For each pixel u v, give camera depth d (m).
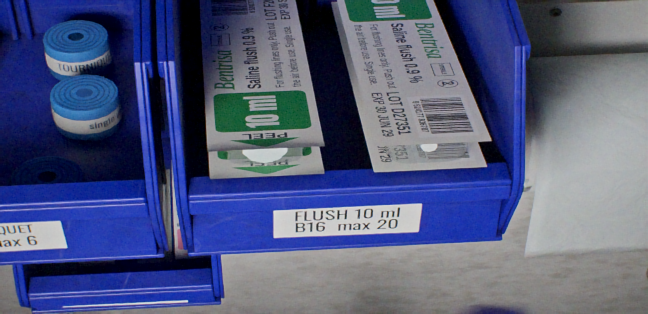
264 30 0.726
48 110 0.752
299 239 0.674
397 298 1.082
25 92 0.763
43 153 0.728
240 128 0.636
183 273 0.759
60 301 0.755
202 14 0.744
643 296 1.104
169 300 0.762
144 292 0.755
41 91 0.763
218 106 0.654
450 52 0.701
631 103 0.813
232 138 0.628
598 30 0.867
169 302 0.782
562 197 0.832
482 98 0.694
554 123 0.809
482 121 0.638
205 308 1.075
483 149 0.701
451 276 1.065
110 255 0.674
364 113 0.683
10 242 0.659
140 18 0.625
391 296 1.080
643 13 0.858
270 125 0.638
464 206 0.663
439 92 0.664
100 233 0.660
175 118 0.612
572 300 1.101
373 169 0.636
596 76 0.822
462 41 0.738
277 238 0.672
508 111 0.633
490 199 0.643
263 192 0.628
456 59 0.694
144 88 0.606
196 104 0.756
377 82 0.674
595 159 0.816
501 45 0.638
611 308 1.114
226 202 0.631
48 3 0.783
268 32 0.723
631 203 0.840
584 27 0.864
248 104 0.655
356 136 0.737
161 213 0.637
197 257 0.797
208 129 0.635
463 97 0.659
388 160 0.643
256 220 0.660
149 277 0.757
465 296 1.087
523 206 1.005
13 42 0.794
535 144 0.817
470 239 0.684
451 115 0.643
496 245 1.038
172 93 0.608
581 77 0.822
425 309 1.097
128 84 0.768
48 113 0.750
